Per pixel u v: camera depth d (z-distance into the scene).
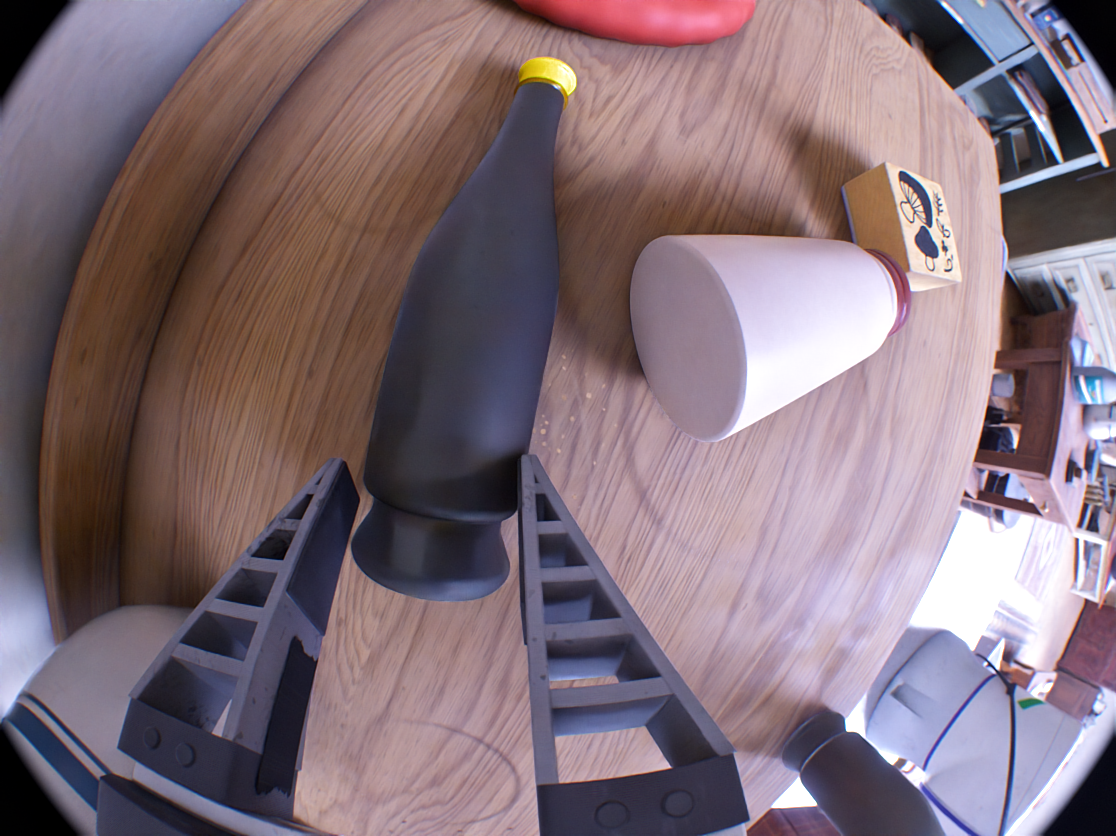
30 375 0.072
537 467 0.104
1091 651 1.383
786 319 0.094
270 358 0.135
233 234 0.129
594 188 0.145
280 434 0.137
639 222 0.148
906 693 0.327
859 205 0.148
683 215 0.150
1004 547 1.261
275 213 0.131
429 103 0.135
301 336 0.136
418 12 0.130
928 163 0.167
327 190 0.133
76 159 0.059
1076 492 0.504
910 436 0.170
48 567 0.076
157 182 0.088
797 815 0.885
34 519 0.081
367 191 0.135
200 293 0.128
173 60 0.075
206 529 0.134
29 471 0.077
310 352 0.137
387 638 0.145
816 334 0.099
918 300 0.167
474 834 0.156
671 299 0.114
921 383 0.170
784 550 0.163
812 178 0.156
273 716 0.051
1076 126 0.426
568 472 0.150
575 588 0.078
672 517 0.155
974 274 0.175
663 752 0.063
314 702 0.142
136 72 0.062
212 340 0.131
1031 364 0.591
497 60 0.137
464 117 0.138
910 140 0.165
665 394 0.136
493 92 0.138
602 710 0.057
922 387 0.170
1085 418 0.481
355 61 0.129
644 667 0.064
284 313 0.134
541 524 0.088
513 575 0.150
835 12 0.155
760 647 0.165
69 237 0.073
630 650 0.068
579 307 0.147
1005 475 0.895
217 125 0.101
